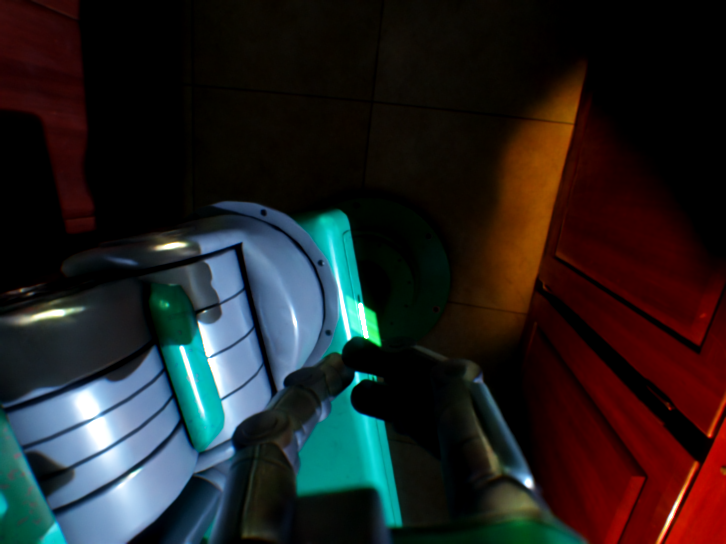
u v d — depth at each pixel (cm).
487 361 123.9
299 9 104.7
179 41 112.1
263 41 108.4
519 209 109.8
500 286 116.7
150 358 17.9
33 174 72.1
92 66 80.8
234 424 23.0
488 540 5.8
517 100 102.3
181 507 34.4
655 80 61.1
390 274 106.5
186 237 20.9
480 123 105.3
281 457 11.0
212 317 21.8
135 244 19.8
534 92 101.1
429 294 116.0
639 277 57.8
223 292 22.5
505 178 108.2
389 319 110.1
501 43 99.3
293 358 26.8
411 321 119.3
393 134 109.8
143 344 17.6
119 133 91.0
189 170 122.5
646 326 54.4
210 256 22.2
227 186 121.9
